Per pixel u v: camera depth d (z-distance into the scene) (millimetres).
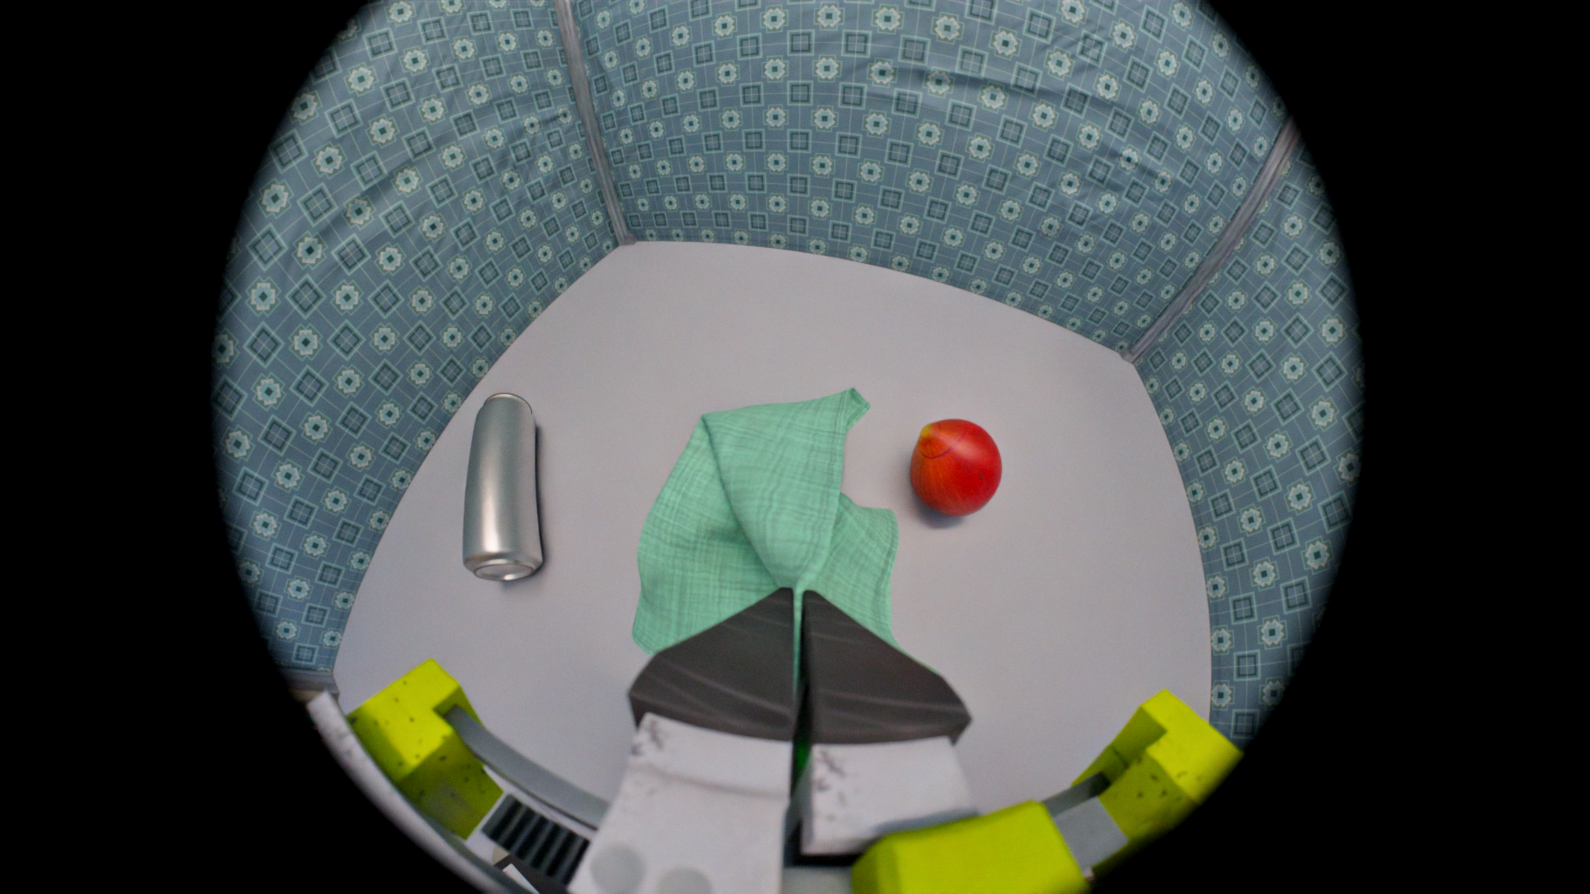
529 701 107
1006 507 209
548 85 210
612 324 350
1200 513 149
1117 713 76
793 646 51
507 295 310
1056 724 92
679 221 454
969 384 289
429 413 223
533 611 152
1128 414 260
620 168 381
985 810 62
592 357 315
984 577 177
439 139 127
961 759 94
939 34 150
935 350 318
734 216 425
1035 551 182
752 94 262
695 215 438
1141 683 83
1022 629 147
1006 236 309
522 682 115
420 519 174
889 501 220
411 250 155
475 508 138
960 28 137
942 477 171
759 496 131
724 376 294
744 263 427
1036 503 207
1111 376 303
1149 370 284
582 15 158
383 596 109
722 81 251
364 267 107
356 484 122
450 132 134
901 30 160
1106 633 124
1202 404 176
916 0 127
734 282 395
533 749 83
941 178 288
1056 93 145
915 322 346
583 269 441
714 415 197
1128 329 301
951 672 137
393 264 139
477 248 239
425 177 135
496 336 311
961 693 126
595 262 462
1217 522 120
